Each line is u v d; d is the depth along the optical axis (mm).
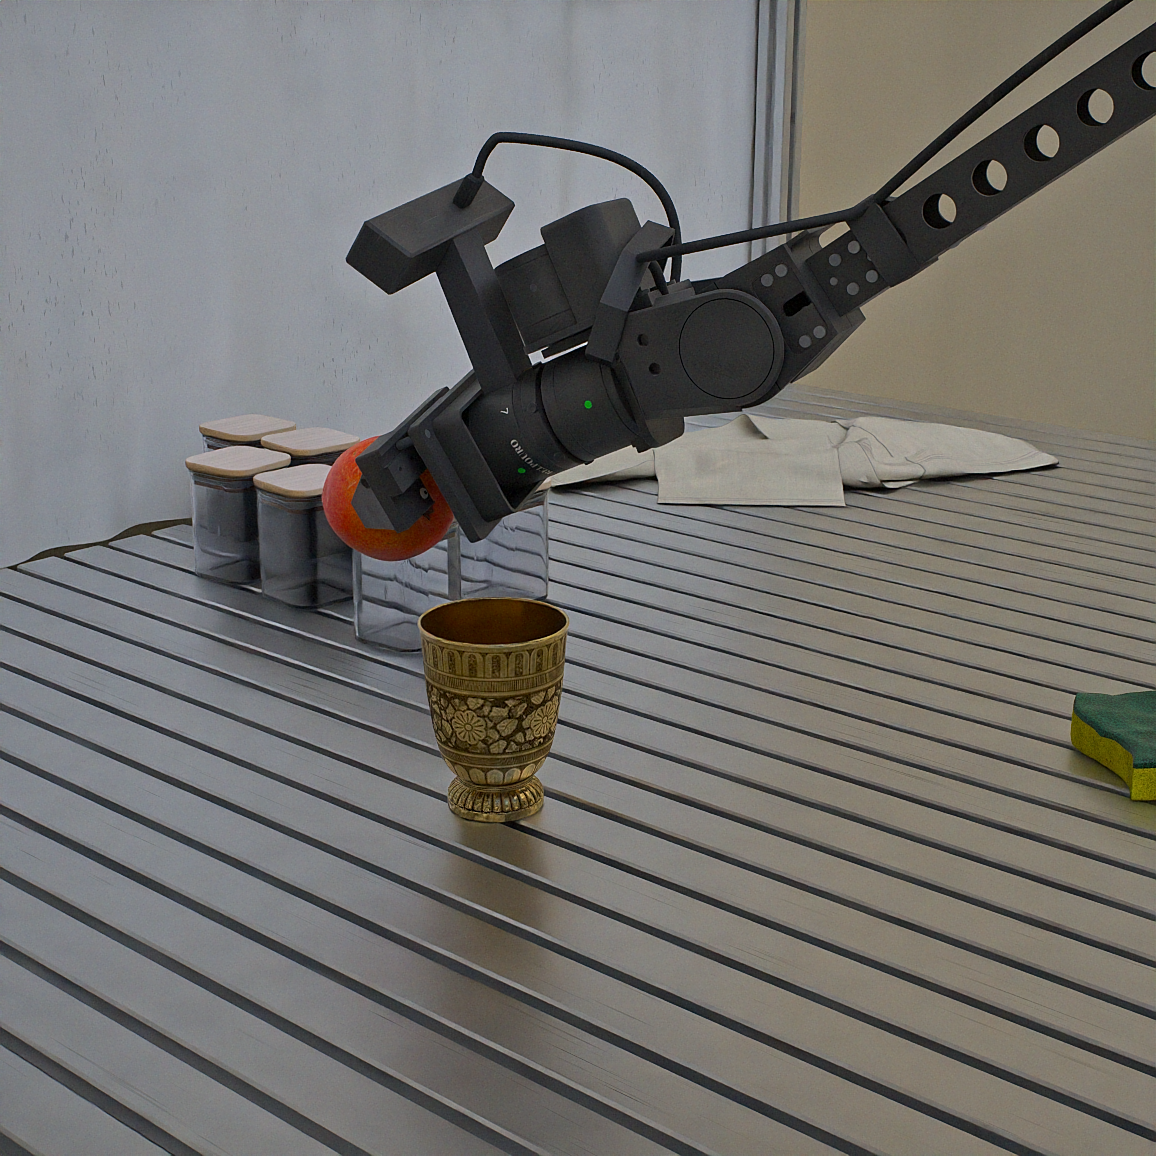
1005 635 1313
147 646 1291
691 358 869
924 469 1731
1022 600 1391
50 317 1465
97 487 1523
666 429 928
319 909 909
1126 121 783
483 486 943
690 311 863
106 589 1408
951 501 1671
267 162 1602
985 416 2022
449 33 1738
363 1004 823
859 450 1720
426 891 937
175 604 1373
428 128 1750
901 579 1441
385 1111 743
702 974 849
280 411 1680
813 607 1372
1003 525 1593
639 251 889
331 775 1068
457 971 865
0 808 1033
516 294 917
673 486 1711
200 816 1013
